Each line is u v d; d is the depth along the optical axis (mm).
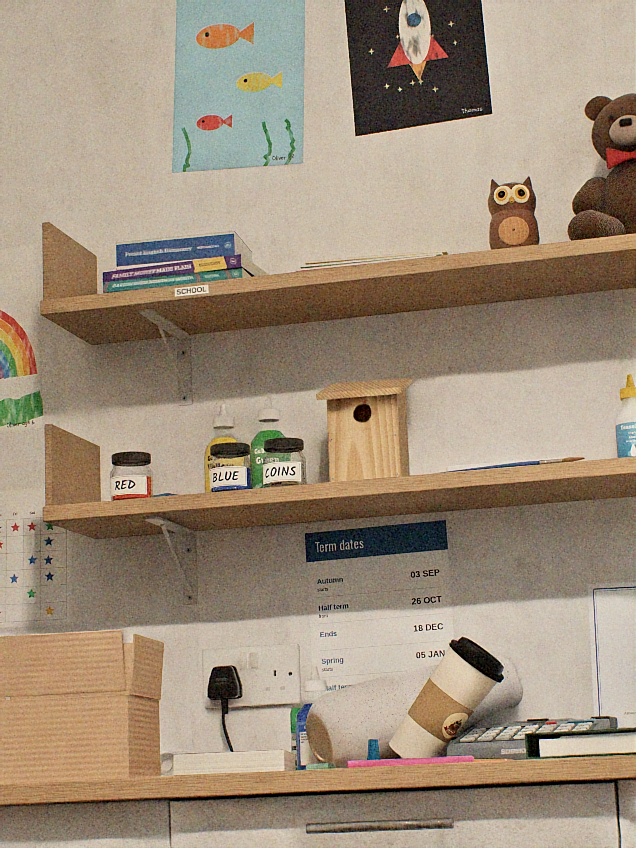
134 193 2995
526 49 2871
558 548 2721
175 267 2767
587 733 2164
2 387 2991
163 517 2721
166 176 2986
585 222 2622
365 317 2859
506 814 2163
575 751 2145
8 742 2330
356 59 2938
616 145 2685
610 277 2700
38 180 3043
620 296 2765
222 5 3014
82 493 2842
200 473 2881
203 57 3006
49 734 2323
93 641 2321
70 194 3023
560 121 2837
